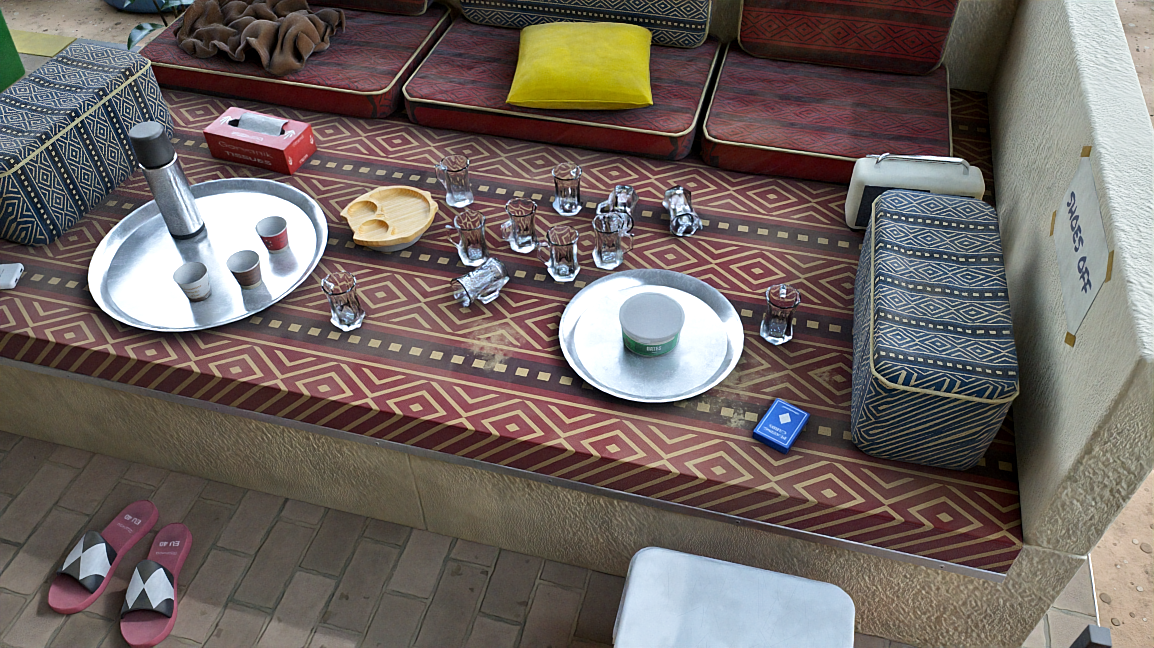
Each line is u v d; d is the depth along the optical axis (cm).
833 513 150.7
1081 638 98.1
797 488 151.9
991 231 163.8
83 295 188.0
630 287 186.5
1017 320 170.4
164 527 193.8
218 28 235.5
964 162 184.1
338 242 198.5
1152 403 117.4
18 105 200.8
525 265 192.1
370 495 190.5
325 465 186.6
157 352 176.3
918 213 168.3
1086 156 147.3
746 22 226.1
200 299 185.2
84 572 183.4
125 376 180.8
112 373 181.3
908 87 222.3
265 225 195.5
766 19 224.5
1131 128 147.3
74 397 194.6
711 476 153.9
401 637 178.7
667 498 160.5
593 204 206.2
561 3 236.4
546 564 189.3
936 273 157.6
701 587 148.3
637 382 168.5
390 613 182.2
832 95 220.5
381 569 189.1
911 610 166.7
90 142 202.9
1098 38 167.7
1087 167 145.9
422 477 179.6
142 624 179.0
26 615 183.3
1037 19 196.8
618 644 142.0
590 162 217.5
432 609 182.7
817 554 162.0
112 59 213.3
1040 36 191.6
